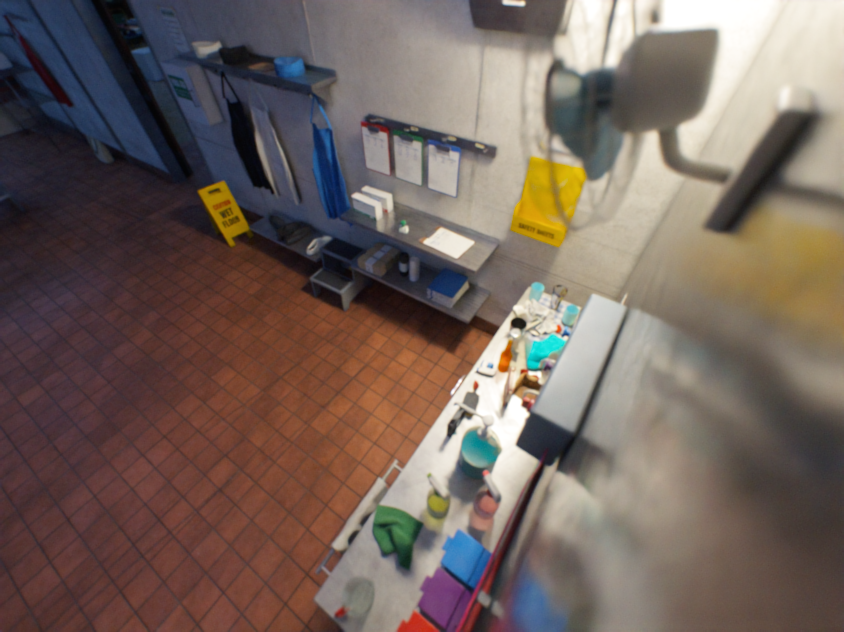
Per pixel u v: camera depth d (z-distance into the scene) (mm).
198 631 1846
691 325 428
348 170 2784
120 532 2148
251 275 3640
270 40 2407
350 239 3363
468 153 2111
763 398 215
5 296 3502
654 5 453
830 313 194
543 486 1069
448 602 1031
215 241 4026
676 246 856
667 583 217
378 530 1332
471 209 2354
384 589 1221
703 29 402
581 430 882
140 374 2882
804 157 341
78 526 2173
